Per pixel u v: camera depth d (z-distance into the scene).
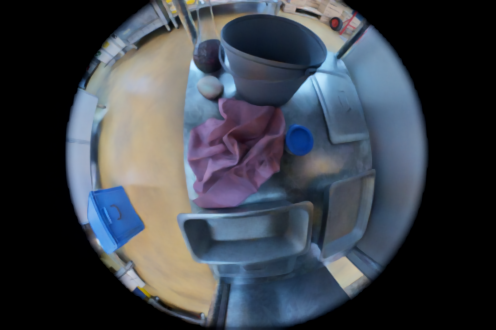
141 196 0.555
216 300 0.180
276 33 0.210
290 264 0.302
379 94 0.242
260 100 0.291
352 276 0.488
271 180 0.326
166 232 0.544
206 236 0.307
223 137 0.296
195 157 0.288
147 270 0.506
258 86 0.224
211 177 0.291
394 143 0.214
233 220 0.319
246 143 0.317
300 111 0.336
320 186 0.324
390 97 0.187
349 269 0.505
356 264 0.257
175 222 0.549
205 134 0.328
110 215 0.322
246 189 0.320
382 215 0.236
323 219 0.300
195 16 0.651
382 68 0.163
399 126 0.176
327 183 0.325
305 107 0.337
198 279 0.520
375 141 0.326
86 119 0.333
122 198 0.500
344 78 0.344
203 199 0.288
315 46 0.173
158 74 0.599
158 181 0.562
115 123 0.582
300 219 0.257
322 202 0.322
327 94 0.336
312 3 0.451
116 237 0.266
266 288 0.284
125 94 0.595
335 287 0.160
